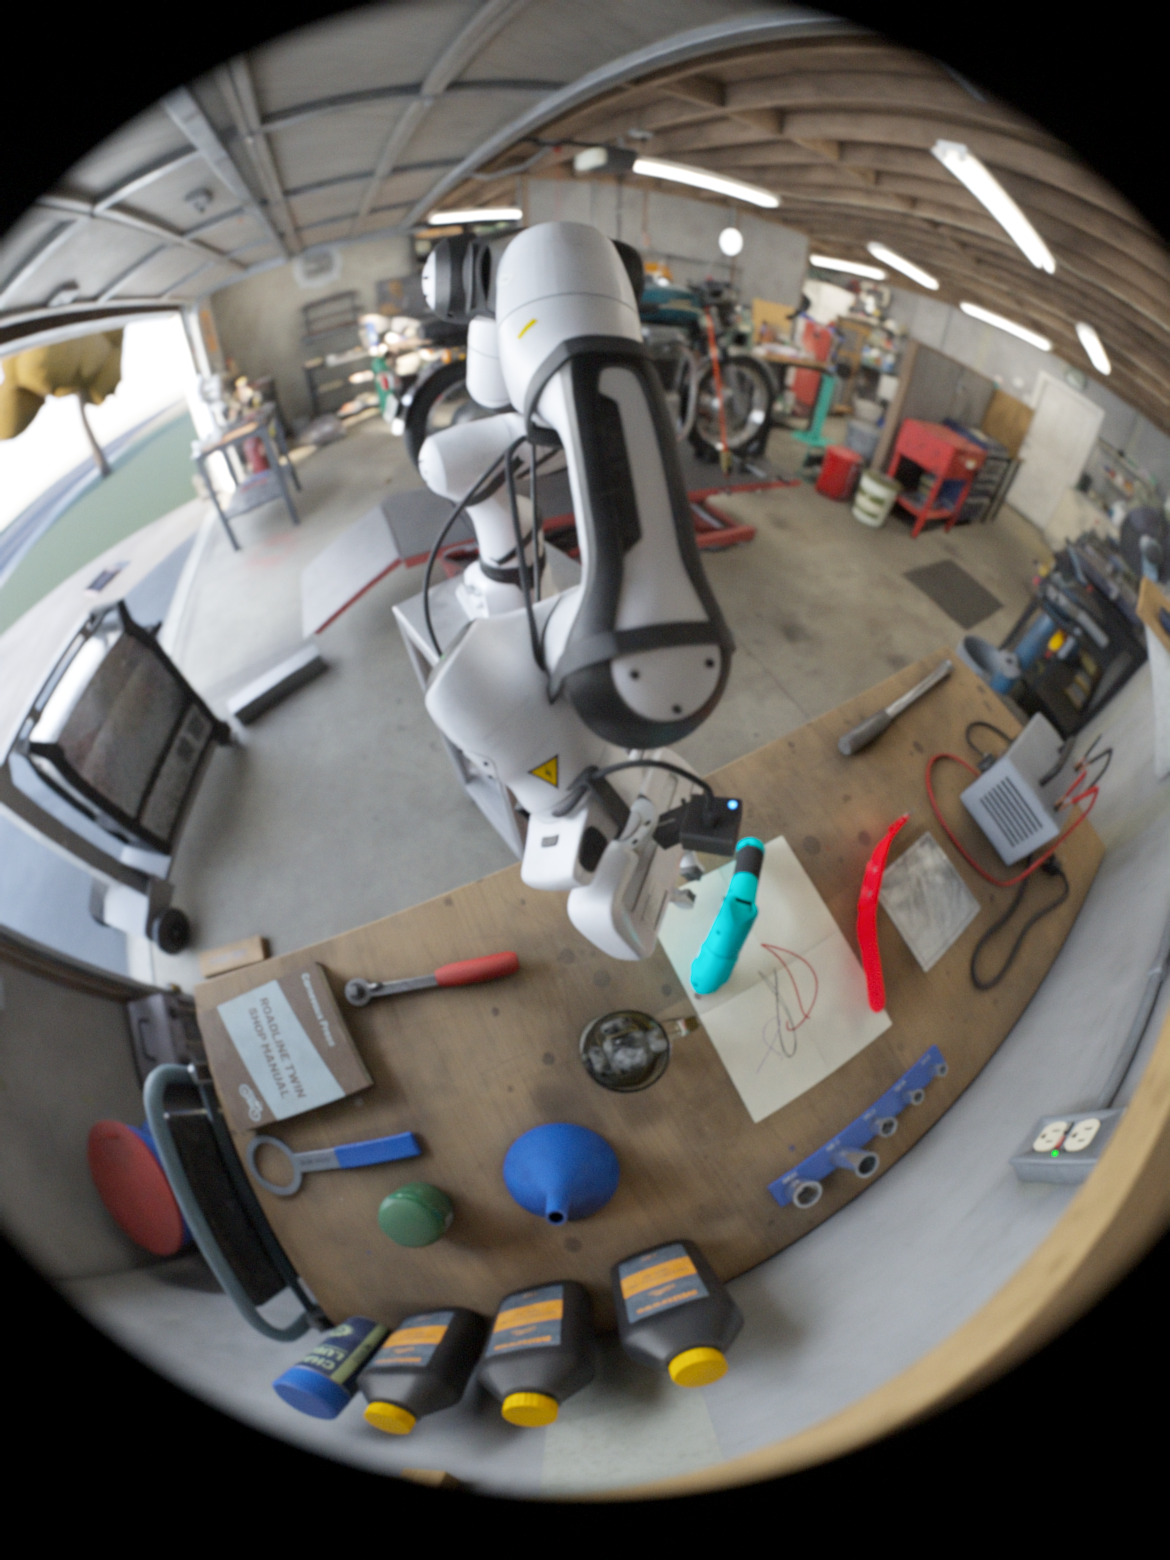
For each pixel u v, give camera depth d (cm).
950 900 50.4
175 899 129.3
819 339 417.6
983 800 54.5
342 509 293.6
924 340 385.3
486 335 39.7
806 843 56.7
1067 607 92.7
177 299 146.3
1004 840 51.7
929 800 59.9
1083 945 37.8
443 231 307.0
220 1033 37.6
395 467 335.9
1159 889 26.9
